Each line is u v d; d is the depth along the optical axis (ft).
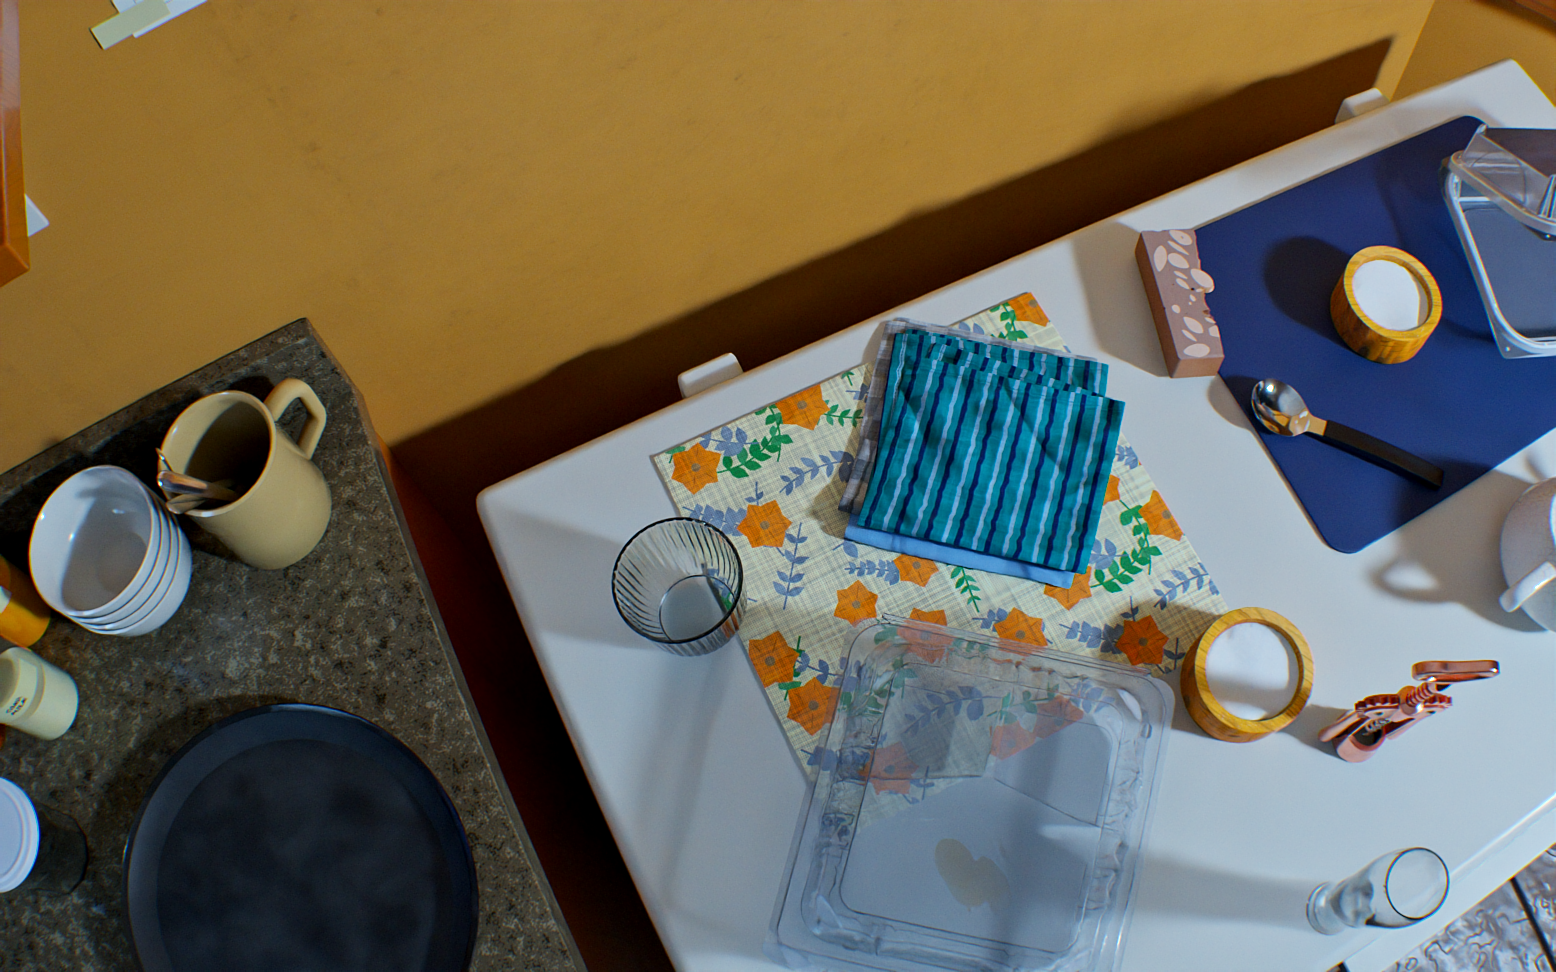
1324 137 3.486
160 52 2.087
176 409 2.890
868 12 2.908
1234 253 3.320
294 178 2.547
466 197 2.864
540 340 3.497
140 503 2.841
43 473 2.821
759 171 3.277
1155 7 3.349
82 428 2.861
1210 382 3.179
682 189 3.203
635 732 2.911
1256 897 2.645
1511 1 3.600
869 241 3.805
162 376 2.862
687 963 2.686
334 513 3.043
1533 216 2.782
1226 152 4.280
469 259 3.061
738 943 2.697
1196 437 3.119
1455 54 4.097
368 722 2.751
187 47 2.112
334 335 3.061
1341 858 2.660
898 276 4.060
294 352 2.937
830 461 3.149
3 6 1.544
